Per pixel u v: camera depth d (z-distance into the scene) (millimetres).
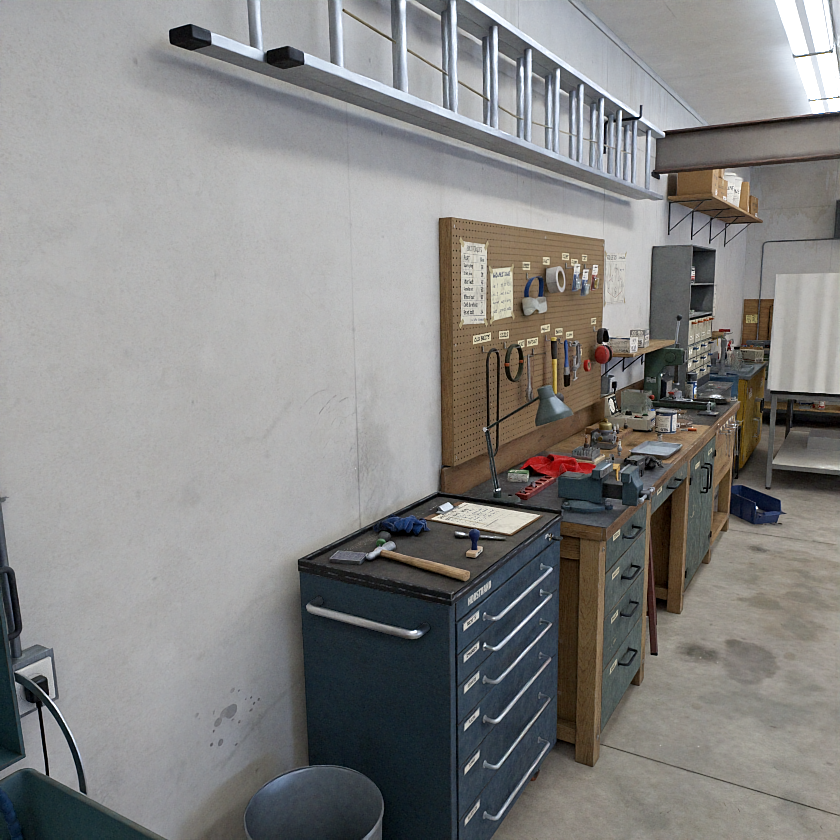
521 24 3081
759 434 7010
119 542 1575
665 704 3027
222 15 1704
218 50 1590
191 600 1763
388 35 2273
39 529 1416
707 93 5438
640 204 4845
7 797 1181
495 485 2738
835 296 5612
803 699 3043
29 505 1395
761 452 7426
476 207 2862
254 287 1863
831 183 8465
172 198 1624
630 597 2904
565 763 2666
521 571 2154
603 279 4119
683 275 5097
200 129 1676
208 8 1667
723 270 7778
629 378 4942
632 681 3178
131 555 1604
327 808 1967
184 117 1634
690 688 3143
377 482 2415
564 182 3642
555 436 3719
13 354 1347
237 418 1847
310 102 1989
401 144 2381
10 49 1298
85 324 1467
